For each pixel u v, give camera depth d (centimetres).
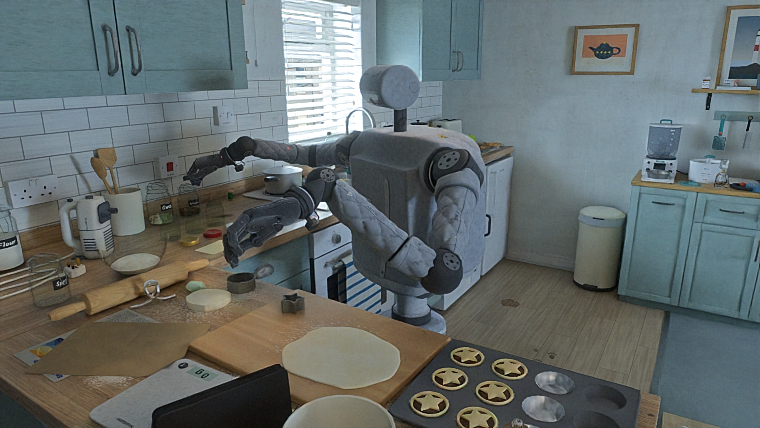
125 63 150.0
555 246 384.0
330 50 289.4
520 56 364.4
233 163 169.9
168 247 164.3
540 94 363.3
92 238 151.3
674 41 311.4
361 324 110.3
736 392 233.5
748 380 242.5
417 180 131.9
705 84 297.7
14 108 155.1
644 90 326.9
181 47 166.1
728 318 296.7
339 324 110.3
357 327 109.0
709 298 295.1
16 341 106.3
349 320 112.1
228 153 171.1
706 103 309.8
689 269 296.7
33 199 160.4
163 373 92.0
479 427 77.0
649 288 312.1
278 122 254.1
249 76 233.8
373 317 113.4
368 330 107.7
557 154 366.9
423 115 383.2
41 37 130.6
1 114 152.3
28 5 126.9
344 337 104.1
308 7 269.9
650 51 319.7
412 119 369.7
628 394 84.8
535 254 392.6
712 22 298.6
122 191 182.6
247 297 127.3
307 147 188.8
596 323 300.2
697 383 240.9
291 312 115.5
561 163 366.9
